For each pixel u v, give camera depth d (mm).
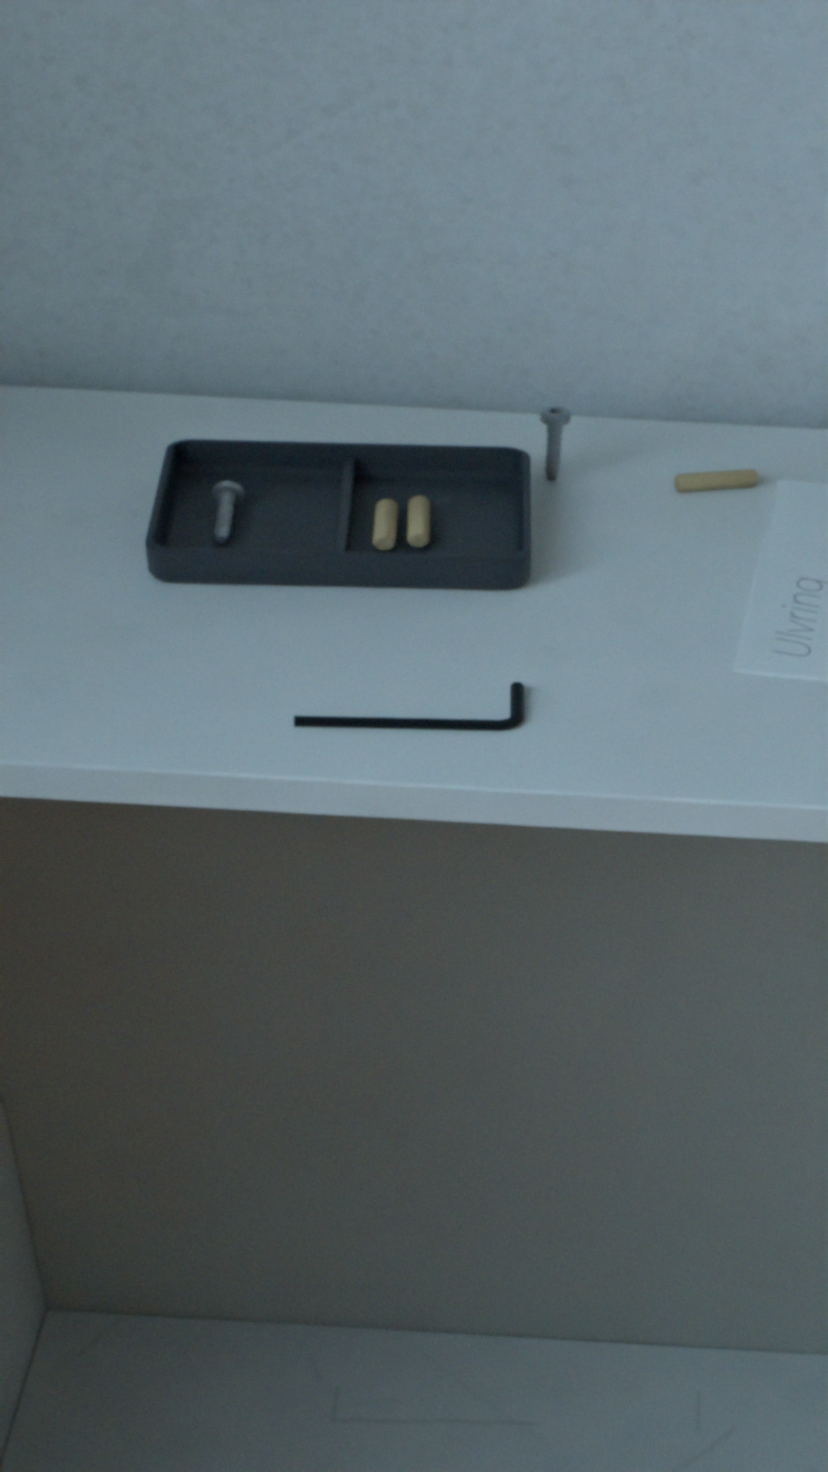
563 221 938
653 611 863
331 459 920
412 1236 1426
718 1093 1305
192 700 811
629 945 1215
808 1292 1450
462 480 925
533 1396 1468
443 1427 1448
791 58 882
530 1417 1456
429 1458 1430
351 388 1004
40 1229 1441
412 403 1008
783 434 968
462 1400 1464
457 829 1157
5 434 946
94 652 831
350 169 926
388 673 827
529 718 809
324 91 902
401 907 1202
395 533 881
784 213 930
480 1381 1476
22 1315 1444
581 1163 1361
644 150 913
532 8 872
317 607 858
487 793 779
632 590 874
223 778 781
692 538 903
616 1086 1305
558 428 913
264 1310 1498
